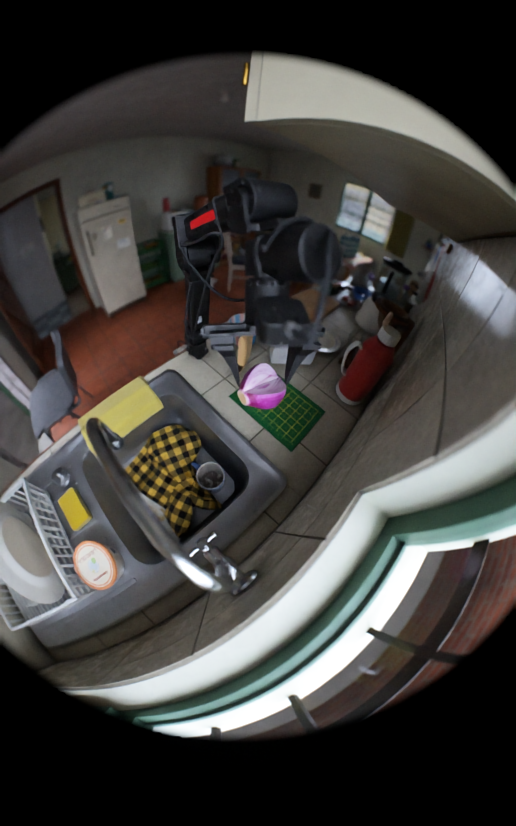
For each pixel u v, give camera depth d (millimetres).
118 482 157
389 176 134
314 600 135
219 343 251
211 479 613
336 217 2496
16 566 120
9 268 1409
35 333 1750
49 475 408
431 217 234
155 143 1127
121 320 2267
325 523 211
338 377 682
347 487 247
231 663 86
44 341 2057
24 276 1750
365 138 58
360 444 356
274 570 202
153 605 277
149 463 627
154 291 2698
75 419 1461
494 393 64
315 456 517
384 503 179
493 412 60
